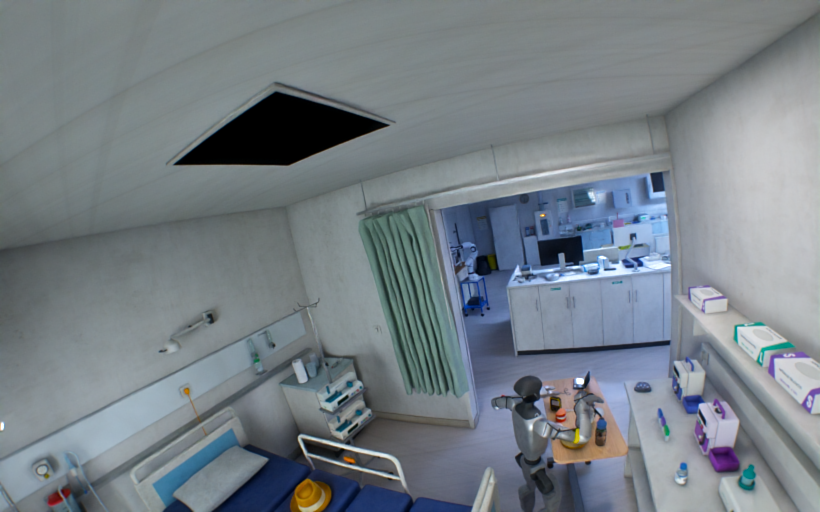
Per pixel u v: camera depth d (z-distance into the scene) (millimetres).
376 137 1415
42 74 324
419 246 2548
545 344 4032
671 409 1407
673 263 2011
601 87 1113
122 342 1705
